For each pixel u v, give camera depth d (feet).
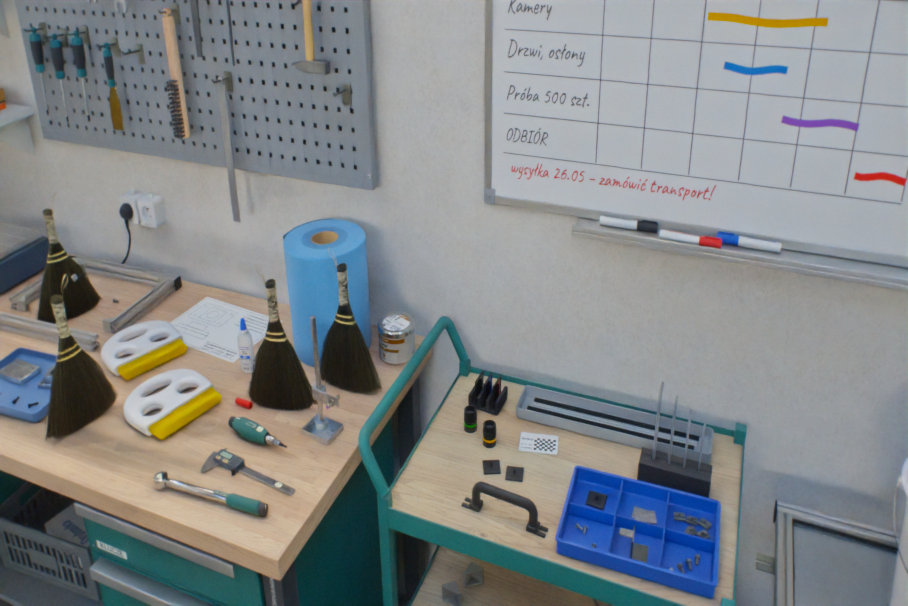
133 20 6.654
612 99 5.297
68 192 7.977
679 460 5.182
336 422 5.596
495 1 5.402
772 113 4.909
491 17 5.441
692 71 5.022
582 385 6.213
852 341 5.222
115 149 7.270
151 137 7.029
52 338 6.678
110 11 6.726
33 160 8.033
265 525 4.811
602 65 5.247
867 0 4.493
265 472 5.222
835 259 5.020
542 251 5.955
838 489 5.619
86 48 6.989
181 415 5.647
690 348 5.722
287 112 6.314
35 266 7.760
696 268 5.497
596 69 5.273
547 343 6.215
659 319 5.745
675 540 4.765
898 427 5.290
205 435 5.571
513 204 5.863
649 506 5.045
